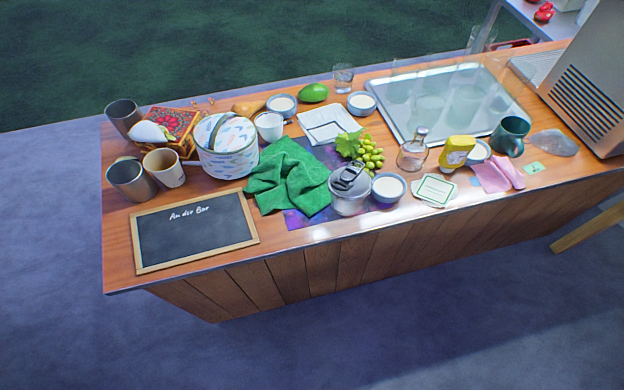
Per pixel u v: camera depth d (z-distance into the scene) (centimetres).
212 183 105.0
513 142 103.8
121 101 109.5
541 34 174.4
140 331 171.0
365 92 118.7
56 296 180.3
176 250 92.9
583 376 159.1
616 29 91.1
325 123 116.4
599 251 191.8
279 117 108.4
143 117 111.6
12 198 212.5
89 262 190.2
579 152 110.6
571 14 181.0
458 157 99.2
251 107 115.2
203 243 94.0
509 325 171.5
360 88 126.6
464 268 187.3
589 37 98.5
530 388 156.8
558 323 171.7
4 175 221.8
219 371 161.5
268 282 133.2
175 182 101.9
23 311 176.2
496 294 179.7
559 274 185.0
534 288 181.2
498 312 174.9
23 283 184.0
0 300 179.2
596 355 163.7
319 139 110.6
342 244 117.0
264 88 262.7
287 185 100.4
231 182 105.1
